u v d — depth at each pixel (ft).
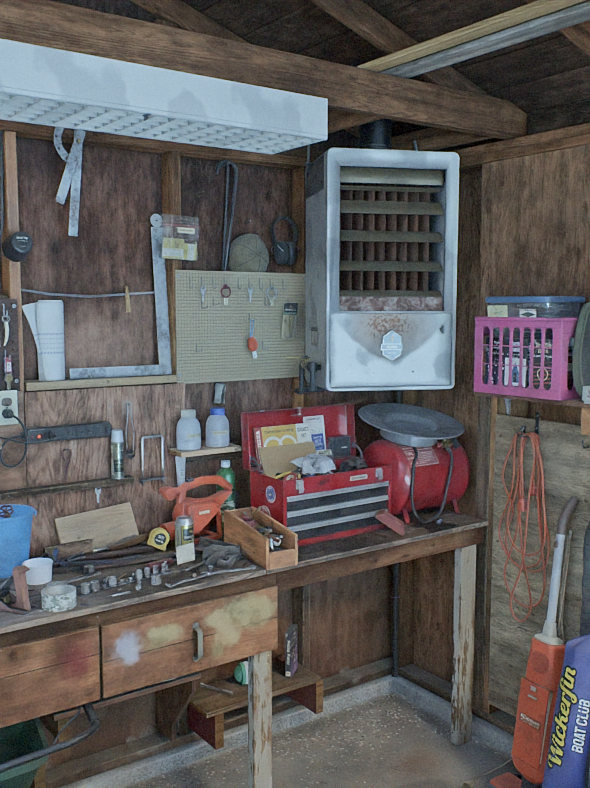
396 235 10.235
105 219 9.982
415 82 9.547
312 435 10.996
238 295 10.796
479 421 11.313
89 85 7.098
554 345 8.910
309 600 11.947
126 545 9.655
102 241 9.983
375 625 13.146
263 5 9.801
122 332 10.232
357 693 12.468
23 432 9.293
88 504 9.824
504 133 10.485
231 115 7.924
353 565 9.884
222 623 8.789
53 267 9.664
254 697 9.201
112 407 9.896
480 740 11.424
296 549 9.192
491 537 11.266
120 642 8.114
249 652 9.027
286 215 11.497
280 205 11.425
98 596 8.209
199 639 8.524
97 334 10.047
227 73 8.122
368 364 10.233
